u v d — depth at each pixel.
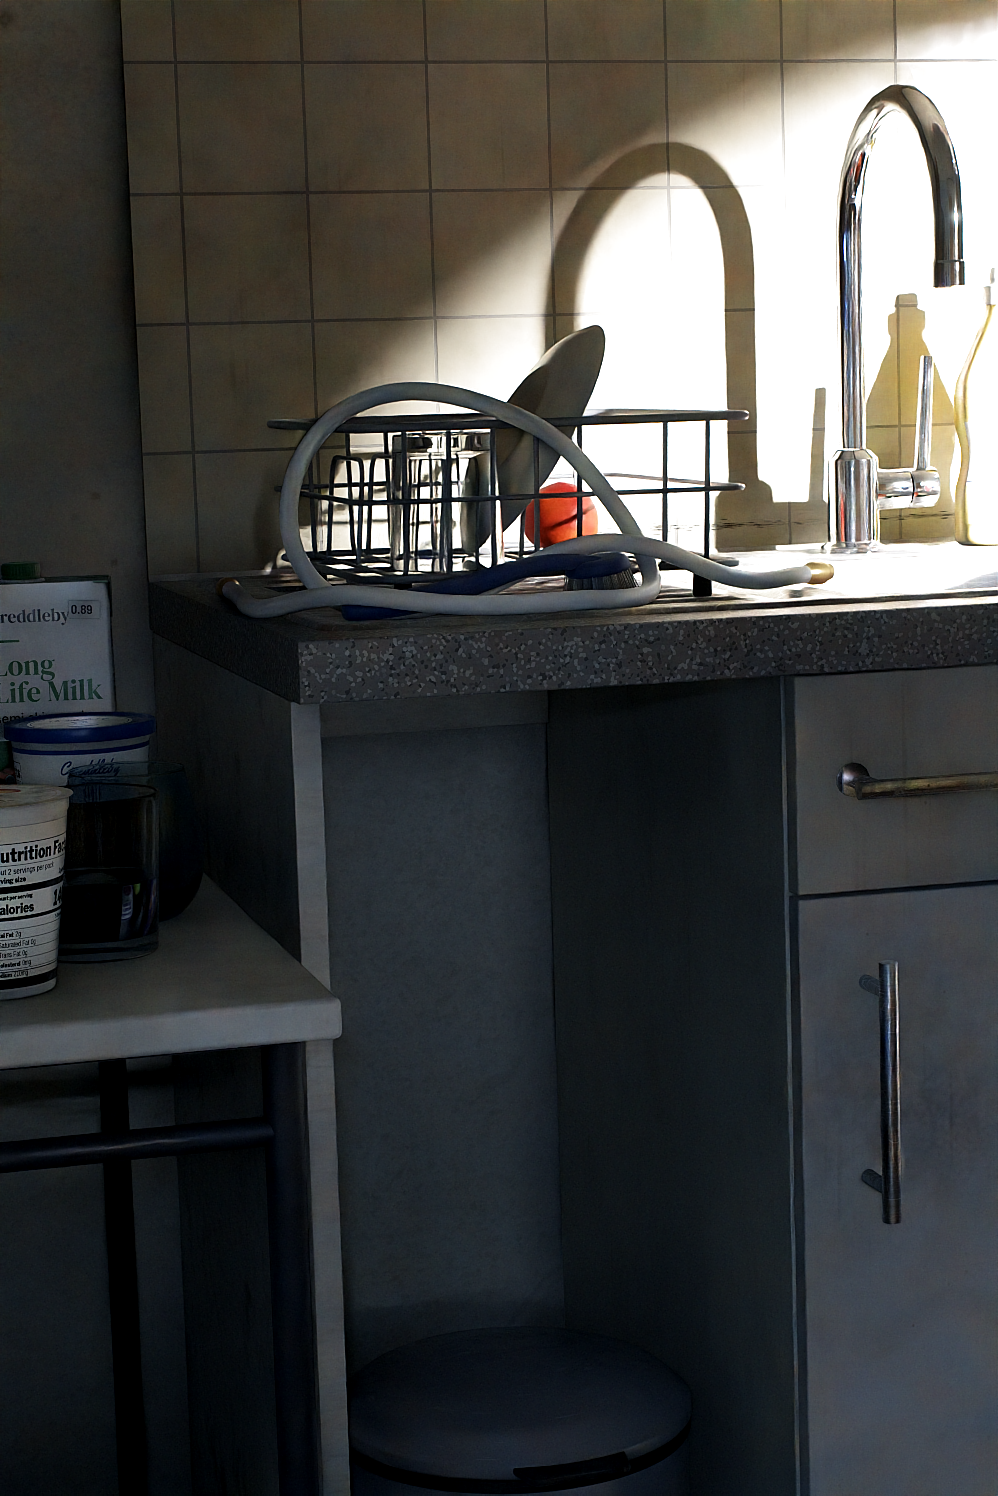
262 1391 1.968
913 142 2.374
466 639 1.700
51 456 2.230
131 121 2.206
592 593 1.779
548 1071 2.396
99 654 1.952
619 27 2.298
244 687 1.860
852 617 1.763
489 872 2.362
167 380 2.236
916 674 1.813
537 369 2.099
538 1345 1.993
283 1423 1.533
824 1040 1.826
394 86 2.256
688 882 2.012
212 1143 1.504
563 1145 2.371
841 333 2.276
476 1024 2.375
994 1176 1.868
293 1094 1.510
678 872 2.033
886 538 2.409
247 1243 1.991
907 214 2.380
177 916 1.739
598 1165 2.276
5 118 2.191
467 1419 1.890
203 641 2.009
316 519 2.280
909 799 1.822
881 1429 1.868
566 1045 2.343
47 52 2.193
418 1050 2.364
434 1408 1.908
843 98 2.354
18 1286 2.300
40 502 2.232
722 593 1.993
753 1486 1.961
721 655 1.743
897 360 2.393
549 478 2.215
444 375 2.293
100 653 1.953
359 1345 2.381
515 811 2.362
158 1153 1.498
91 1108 2.298
